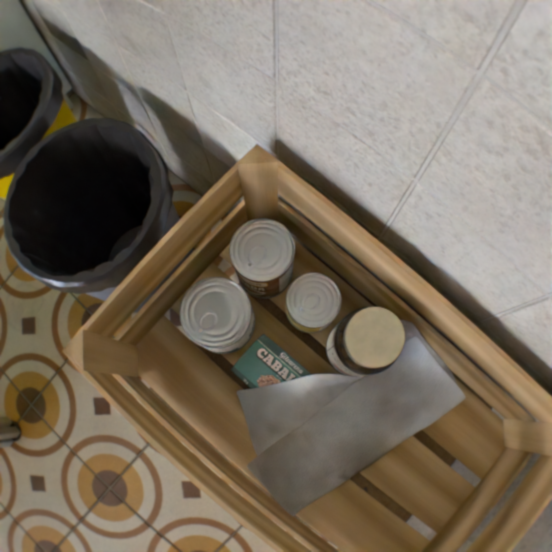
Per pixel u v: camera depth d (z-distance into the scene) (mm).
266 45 359
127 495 871
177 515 863
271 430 594
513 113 235
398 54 265
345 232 508
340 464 589
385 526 577
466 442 603
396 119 326
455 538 514
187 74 518
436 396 608
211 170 799
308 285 593
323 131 418
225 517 864
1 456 881
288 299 590
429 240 443
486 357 482
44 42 863
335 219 498
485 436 604
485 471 592
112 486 877
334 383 595
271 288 590
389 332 489
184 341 635
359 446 593
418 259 497
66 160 684
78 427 902
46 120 659
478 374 546
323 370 627
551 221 282
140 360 629
